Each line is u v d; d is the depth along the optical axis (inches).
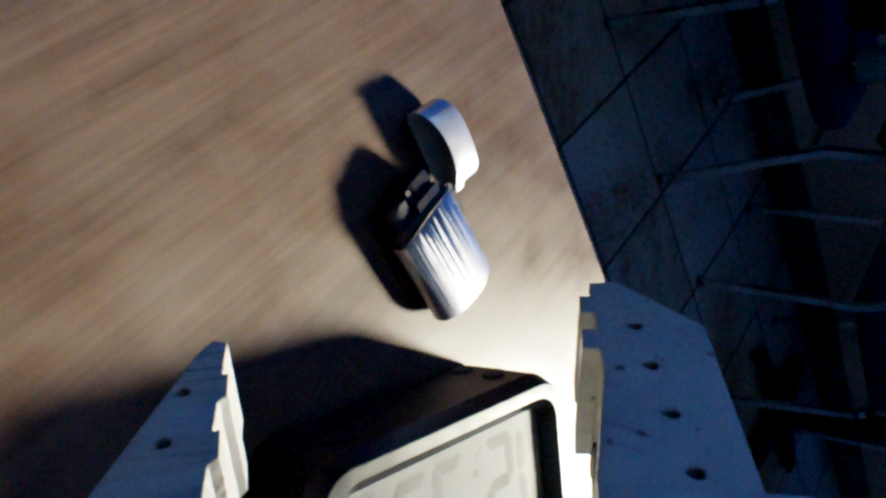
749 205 94.80
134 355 9.13
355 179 11.55
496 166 13.94
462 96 13.24
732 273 92.24
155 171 9.28
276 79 10.50
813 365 113.90
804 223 100.57
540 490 12.54
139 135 9.12
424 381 12.46
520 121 14.42
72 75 8.54
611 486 2.40
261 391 10.42
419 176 11.82
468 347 13.48
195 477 3.13
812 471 115.30
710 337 88.17
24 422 8.24
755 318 97.68
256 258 10.33
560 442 12.52
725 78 89.88
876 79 63.31
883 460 116.97
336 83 11.26
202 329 9.77
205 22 9.71
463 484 11.18
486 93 13.70
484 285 13.76
